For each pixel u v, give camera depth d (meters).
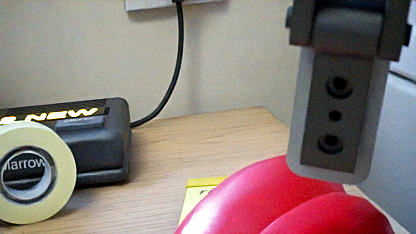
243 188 0.279
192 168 0.565
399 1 0.179
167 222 0.468
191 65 0.732
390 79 0.545
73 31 0.711
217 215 0.268
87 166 0.535
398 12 0.180
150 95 0.731
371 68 0.207
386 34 0.183
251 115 0.699
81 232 0.465
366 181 0.615
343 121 0.215
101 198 0.520
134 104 0.731
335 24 0.186
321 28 0.187
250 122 0.675
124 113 0.594
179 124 0.691
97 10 0.710
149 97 0.732
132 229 0.462
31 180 0.535
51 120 0.577
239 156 0.583
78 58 0.716
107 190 0.535
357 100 0.212
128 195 0.521
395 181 0.555
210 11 0.725
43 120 0.577
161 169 0.570
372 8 0.187
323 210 0.269
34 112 0.608
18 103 0.715
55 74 0.715
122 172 0.537
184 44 0.727
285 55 0.743
